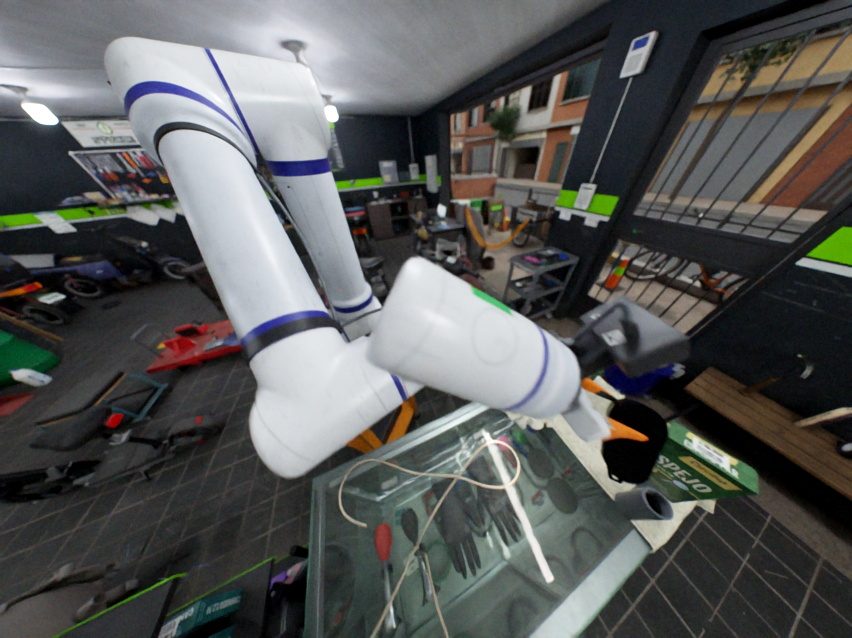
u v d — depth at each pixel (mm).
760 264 1055
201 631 510
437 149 3695
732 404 1038
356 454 1319
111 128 2643
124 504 1141
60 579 716
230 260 203
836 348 849
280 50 1497
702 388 1123
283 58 1610
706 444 356
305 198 426
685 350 142
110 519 1090
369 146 3971
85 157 2695
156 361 1832
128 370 1965
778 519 976
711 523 983
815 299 863
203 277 2349
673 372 1278
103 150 2725
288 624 597
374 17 1223
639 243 1516
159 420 1543
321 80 2080
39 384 1836
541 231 3673
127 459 1211
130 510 1119
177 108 236
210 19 1138
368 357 133
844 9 708
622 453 263
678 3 953
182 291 3289
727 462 333
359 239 3843
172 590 393
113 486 1211
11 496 998
